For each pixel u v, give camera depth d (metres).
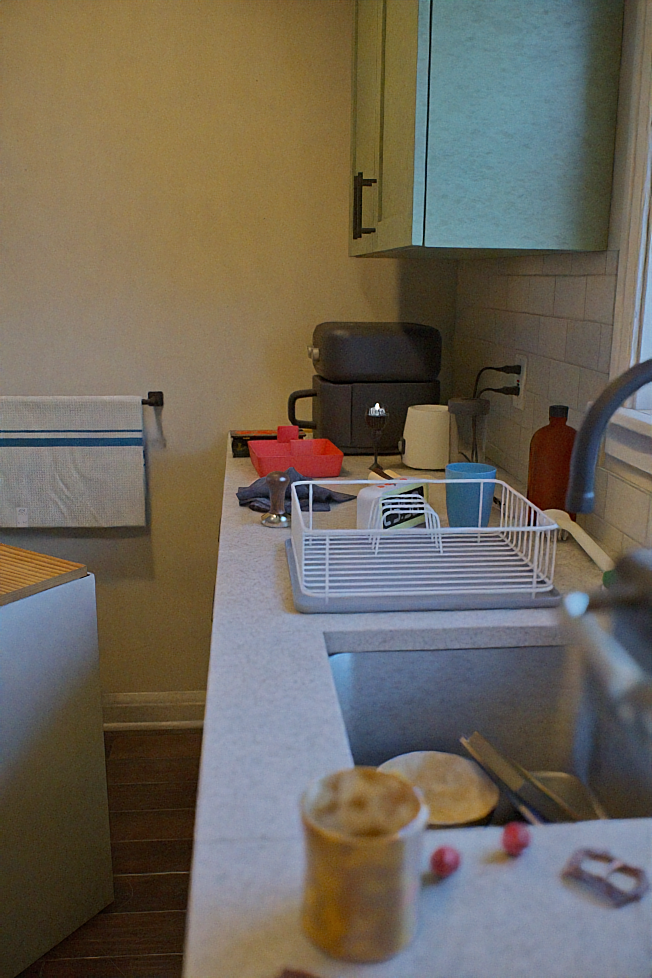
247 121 2.265
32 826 1.659
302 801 0.561
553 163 1.386
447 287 2.418
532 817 0.898
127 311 2.352
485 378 2.134
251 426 2.460
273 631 1.068
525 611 1.139
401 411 2.100
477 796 1.045
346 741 0.815
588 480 0.830
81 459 2.360
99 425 2.341
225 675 0.947
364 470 1.963
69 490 2.378
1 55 2.170
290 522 1.514
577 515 1.553
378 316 2.420
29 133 2.221
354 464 2.025
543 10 1.329
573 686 1.117
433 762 1.079
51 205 2.269
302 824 0.546
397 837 0.526
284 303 2.387
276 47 2.228
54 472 2.362
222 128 2.263
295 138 2.286
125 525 2.415
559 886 0.618
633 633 0.394
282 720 0.852
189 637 2.594
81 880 1.794
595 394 1.466
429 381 2.189
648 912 0.592
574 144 1.382
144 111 2.235
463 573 1.278
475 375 2.225
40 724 1.643
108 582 2.530
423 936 0.570
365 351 2.053
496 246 1.410
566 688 1.119
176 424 2.438
